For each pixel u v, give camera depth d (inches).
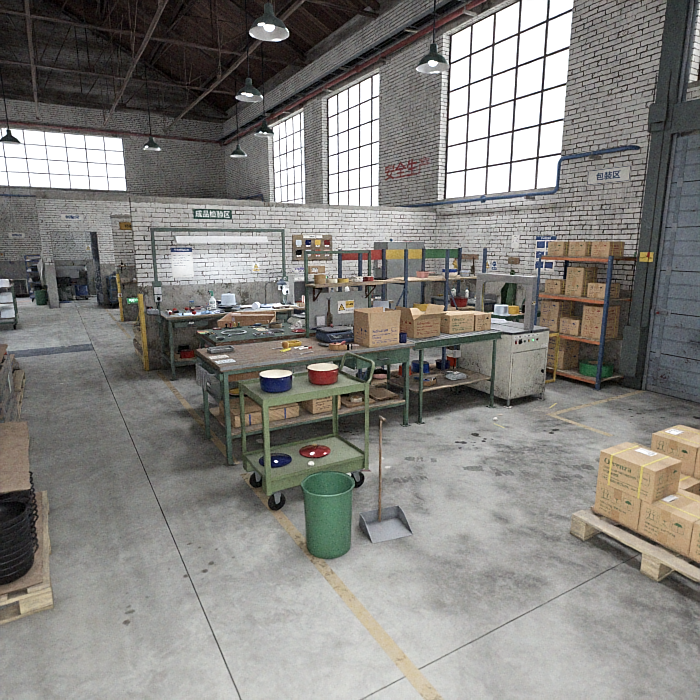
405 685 83.16
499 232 319.30
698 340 223.24
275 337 206.65
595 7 250.34
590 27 253.65
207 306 282.64
